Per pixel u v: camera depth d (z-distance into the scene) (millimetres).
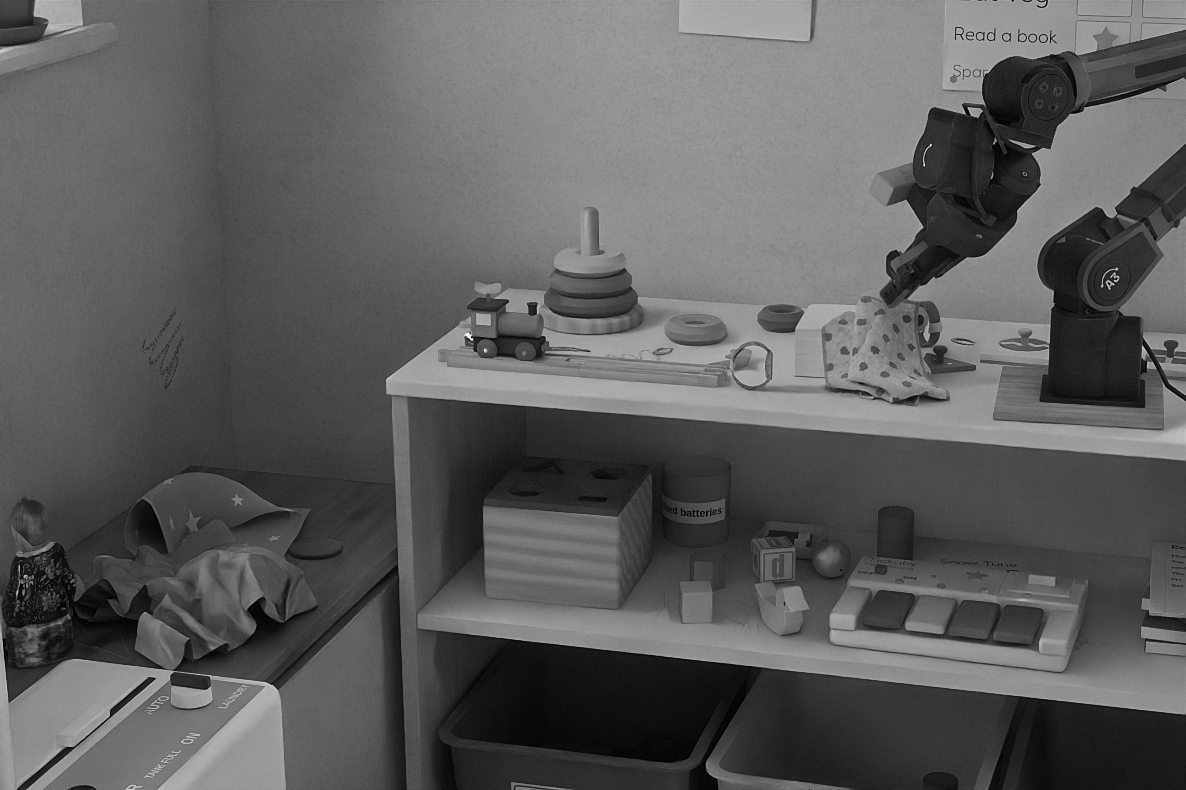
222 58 2732
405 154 2699
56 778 1734
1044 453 2542
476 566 2534
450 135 2675
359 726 2391
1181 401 2228
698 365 2322
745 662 2311
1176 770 2554
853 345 2273
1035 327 2492
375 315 2771
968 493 2581
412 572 2389
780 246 2597
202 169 2737
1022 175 2110
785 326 2472
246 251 2797
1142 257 2161
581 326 2474
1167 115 2430
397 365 2782
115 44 2510
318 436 2842
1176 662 2267
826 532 2593
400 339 2771
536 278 2696
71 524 2499
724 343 2441
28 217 2363
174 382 2710
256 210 2777
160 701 1866
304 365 2819
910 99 2506
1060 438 2138
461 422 2495
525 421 2713
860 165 2543
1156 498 2519
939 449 2576
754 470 2649
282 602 2222
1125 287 2163
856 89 2520
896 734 2646
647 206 2630
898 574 2386
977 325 2501
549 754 2409
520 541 2414
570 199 2655
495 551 2425
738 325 2510
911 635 2288
